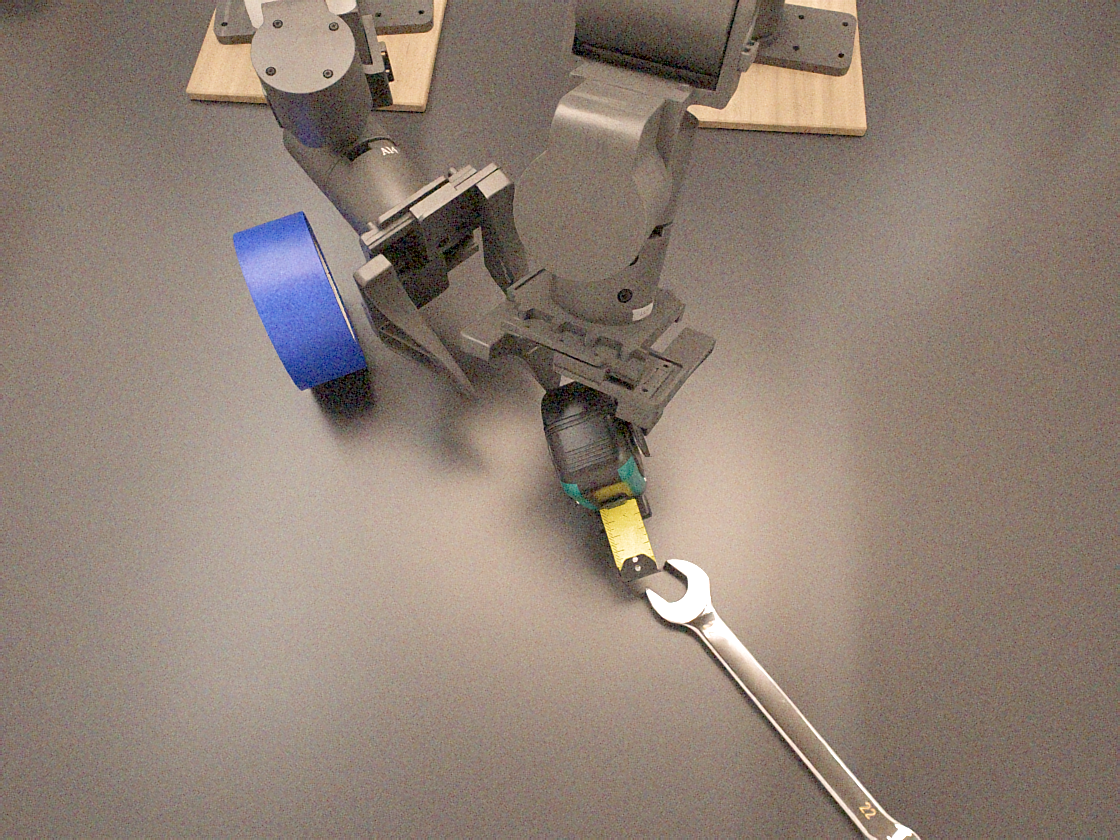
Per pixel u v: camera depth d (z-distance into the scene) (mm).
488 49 783
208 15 805
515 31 793
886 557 581
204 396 636
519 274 536
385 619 566
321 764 529
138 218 706
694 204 707
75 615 569
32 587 577
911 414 625
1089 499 597
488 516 595
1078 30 787
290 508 599
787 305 665
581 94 335
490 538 589
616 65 381
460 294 672
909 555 581
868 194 710
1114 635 558
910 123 742
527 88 763
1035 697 542
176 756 531
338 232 698
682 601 559
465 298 671
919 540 586
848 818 514
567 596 571
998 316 660
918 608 566
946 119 744
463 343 457
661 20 354
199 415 630
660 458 612
